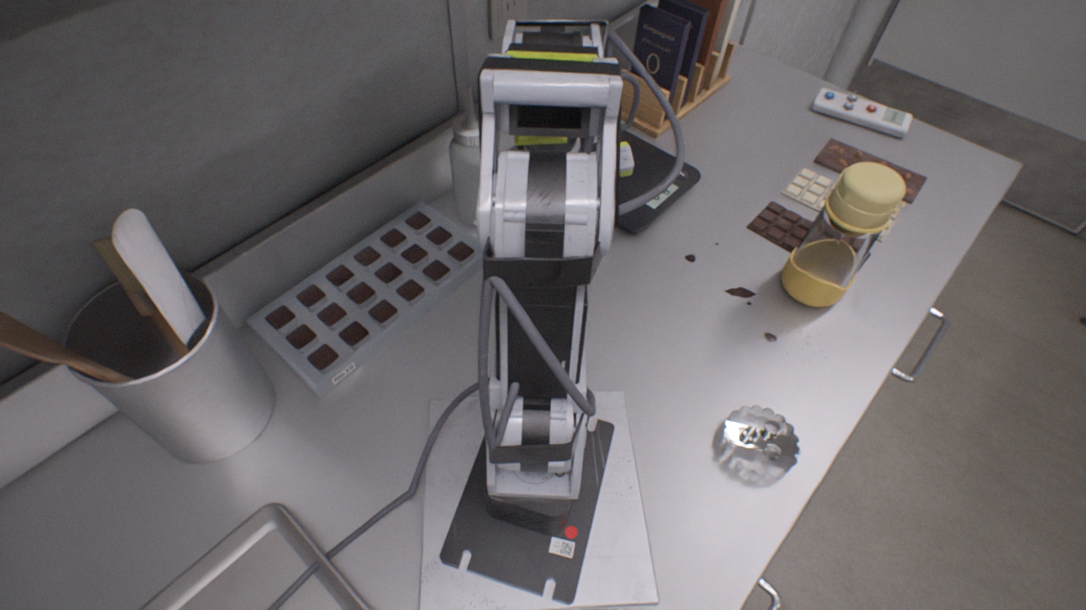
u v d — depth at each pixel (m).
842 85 2.260
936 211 0.859
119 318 0.566
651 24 0.867
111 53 0.485
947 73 1.995
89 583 0.545
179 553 0.562
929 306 0.754
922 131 0.972
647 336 0.719
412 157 0.773
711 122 0.979
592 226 0.331
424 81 0.757
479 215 0.346
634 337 0.718
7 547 0.563
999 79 1.908
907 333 0.728
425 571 0.543
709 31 0.916
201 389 0.533
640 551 0.556
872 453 1.534
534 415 0.456
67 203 0.523
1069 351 1.735
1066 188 1.956
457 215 0.839
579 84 0.328
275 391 0.666
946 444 1.553
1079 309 1.829
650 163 0.886
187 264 0.646
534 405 0.454
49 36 0.449
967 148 0.947
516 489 0.514
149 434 0.573
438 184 0.844
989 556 1.386
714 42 0.936
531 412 0.456
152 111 0.533
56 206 0.517
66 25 0.453
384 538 0.572
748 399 0.669
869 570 1.362
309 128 0.666
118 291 0.552
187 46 0.525
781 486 0.609
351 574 0.552
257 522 0.569
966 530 1.420
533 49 0.430
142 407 0.516
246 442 0.621
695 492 0.604
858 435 1.564
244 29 0.553
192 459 0.608
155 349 0.617
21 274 0.527
